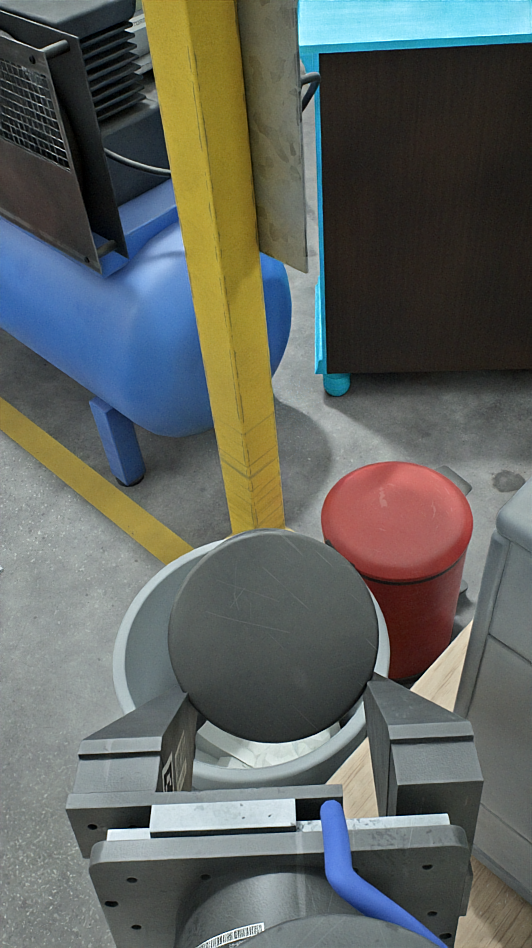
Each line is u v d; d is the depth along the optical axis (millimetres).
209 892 218
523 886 451
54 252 1625
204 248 1151
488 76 1457
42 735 1522
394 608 1341
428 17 1478
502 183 1611
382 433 1979
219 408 1408
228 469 1529
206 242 1139
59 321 1636
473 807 240
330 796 226
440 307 1841
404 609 1343
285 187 1078
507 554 282
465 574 1694
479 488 1844
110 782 238
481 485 1849
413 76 1463
